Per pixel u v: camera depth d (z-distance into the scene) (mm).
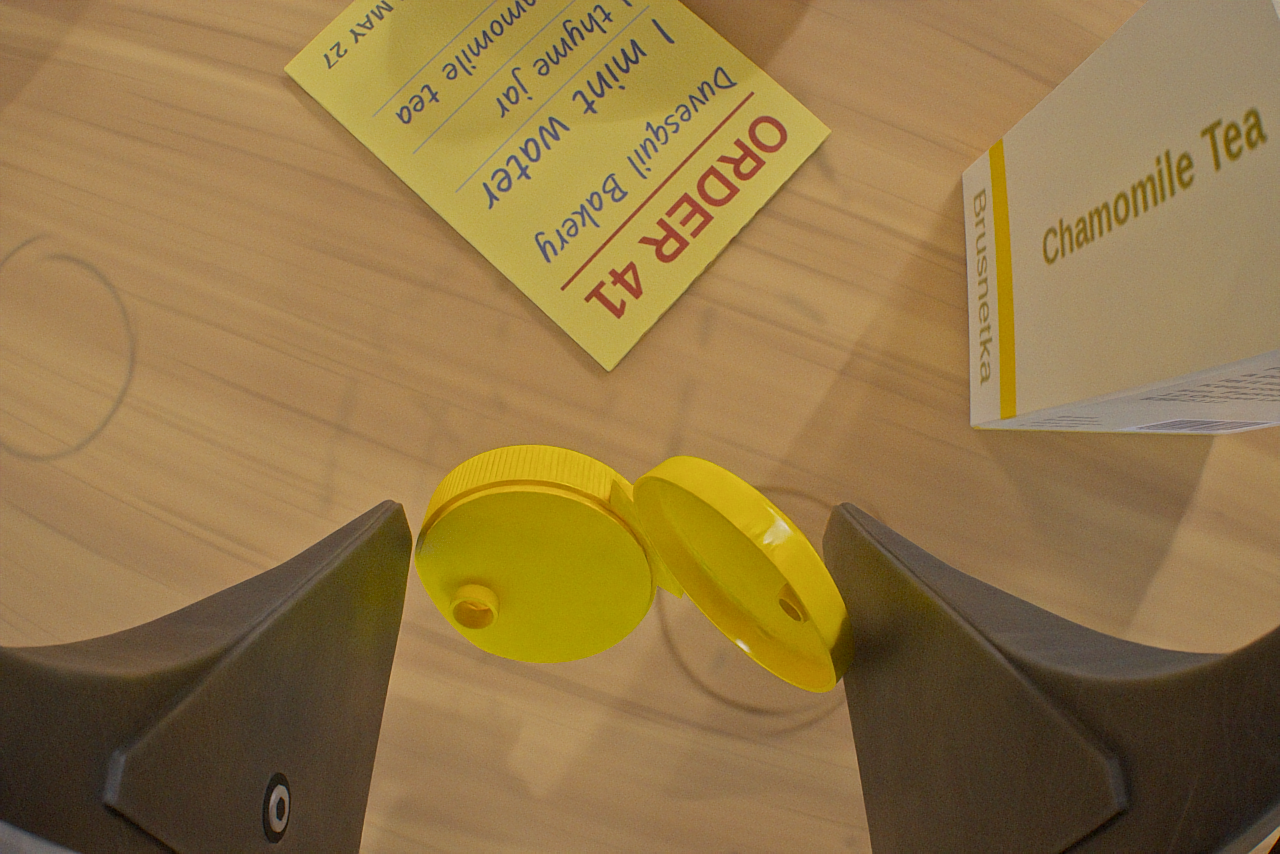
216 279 202
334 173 206
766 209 209
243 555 196
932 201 211
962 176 210
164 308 201
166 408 199
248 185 205
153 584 194
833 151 211
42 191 203
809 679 138
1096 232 147
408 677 194
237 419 199
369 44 207
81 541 194
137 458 197
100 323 200
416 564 157
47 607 192
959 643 93
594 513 147
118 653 75
